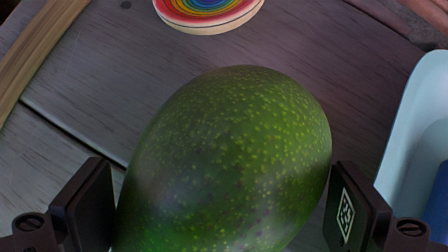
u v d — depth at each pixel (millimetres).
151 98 178
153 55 186
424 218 160
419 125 177
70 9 182
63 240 85
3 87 162
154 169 107
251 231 102
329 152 120
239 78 117
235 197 100
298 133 109
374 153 182
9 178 155
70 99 173
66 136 167
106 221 118
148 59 185
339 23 208
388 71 201
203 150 103
